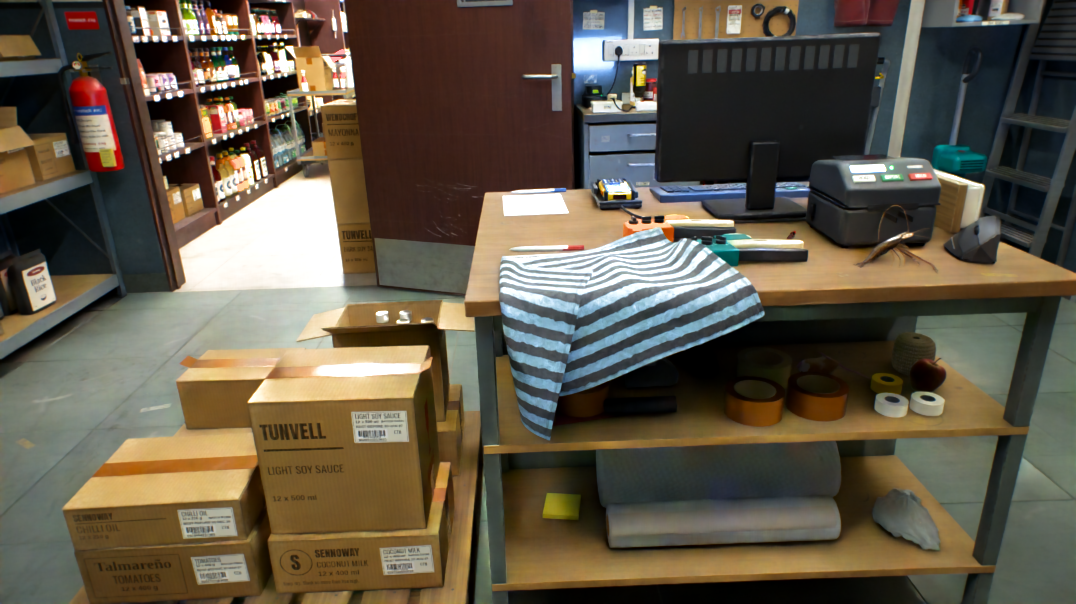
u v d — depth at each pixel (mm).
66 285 3356
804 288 1135
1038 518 1810
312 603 1406
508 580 1364
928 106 3393
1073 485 1934
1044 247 3305
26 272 2968
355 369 1406
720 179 1565
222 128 5002
